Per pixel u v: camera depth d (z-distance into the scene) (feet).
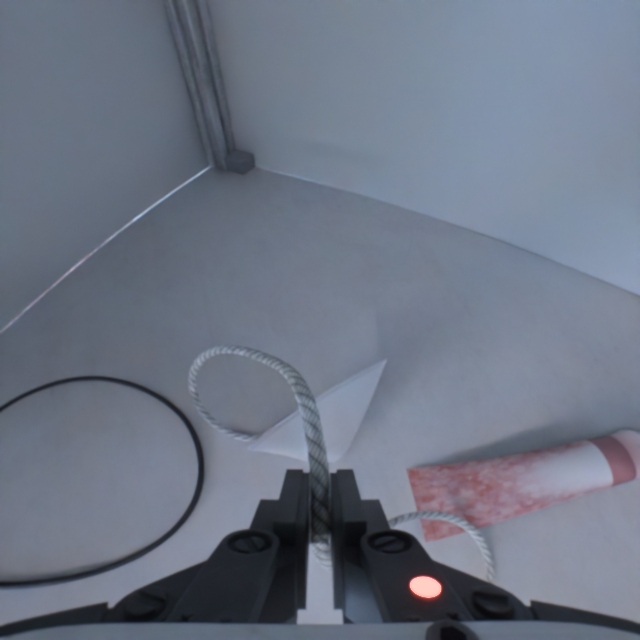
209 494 0.773
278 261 1.210
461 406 0.914
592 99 0.739
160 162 1.299
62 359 0.975
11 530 0.695
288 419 0.417
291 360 0.995
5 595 0.627
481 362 0.992
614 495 0.753
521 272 1.198
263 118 1.291
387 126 1.100
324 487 0.331
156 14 0.918
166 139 1.256
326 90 1.070
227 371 0.971
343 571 0.225
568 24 0.646
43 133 0.850
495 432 0.868
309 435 0.363
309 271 1.185
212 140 1.390
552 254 1.216
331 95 1.081
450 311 1.096
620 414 0.882
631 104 0.709
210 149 1.452
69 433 0.843
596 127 0.787
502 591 0.168
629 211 0.924
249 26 0.959
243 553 0.198
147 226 1.321
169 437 0.854
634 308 1.110
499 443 0.850
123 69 0.936
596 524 0.716
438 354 1.008
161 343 1.019
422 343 1.029
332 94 1.076
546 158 0.931
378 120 1.094
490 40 0.734
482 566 0.672
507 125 0.906
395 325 1.065
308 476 0.340
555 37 0.673
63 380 0.919
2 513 0.714
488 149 1.003
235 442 0.854
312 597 0.640
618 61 0.658
